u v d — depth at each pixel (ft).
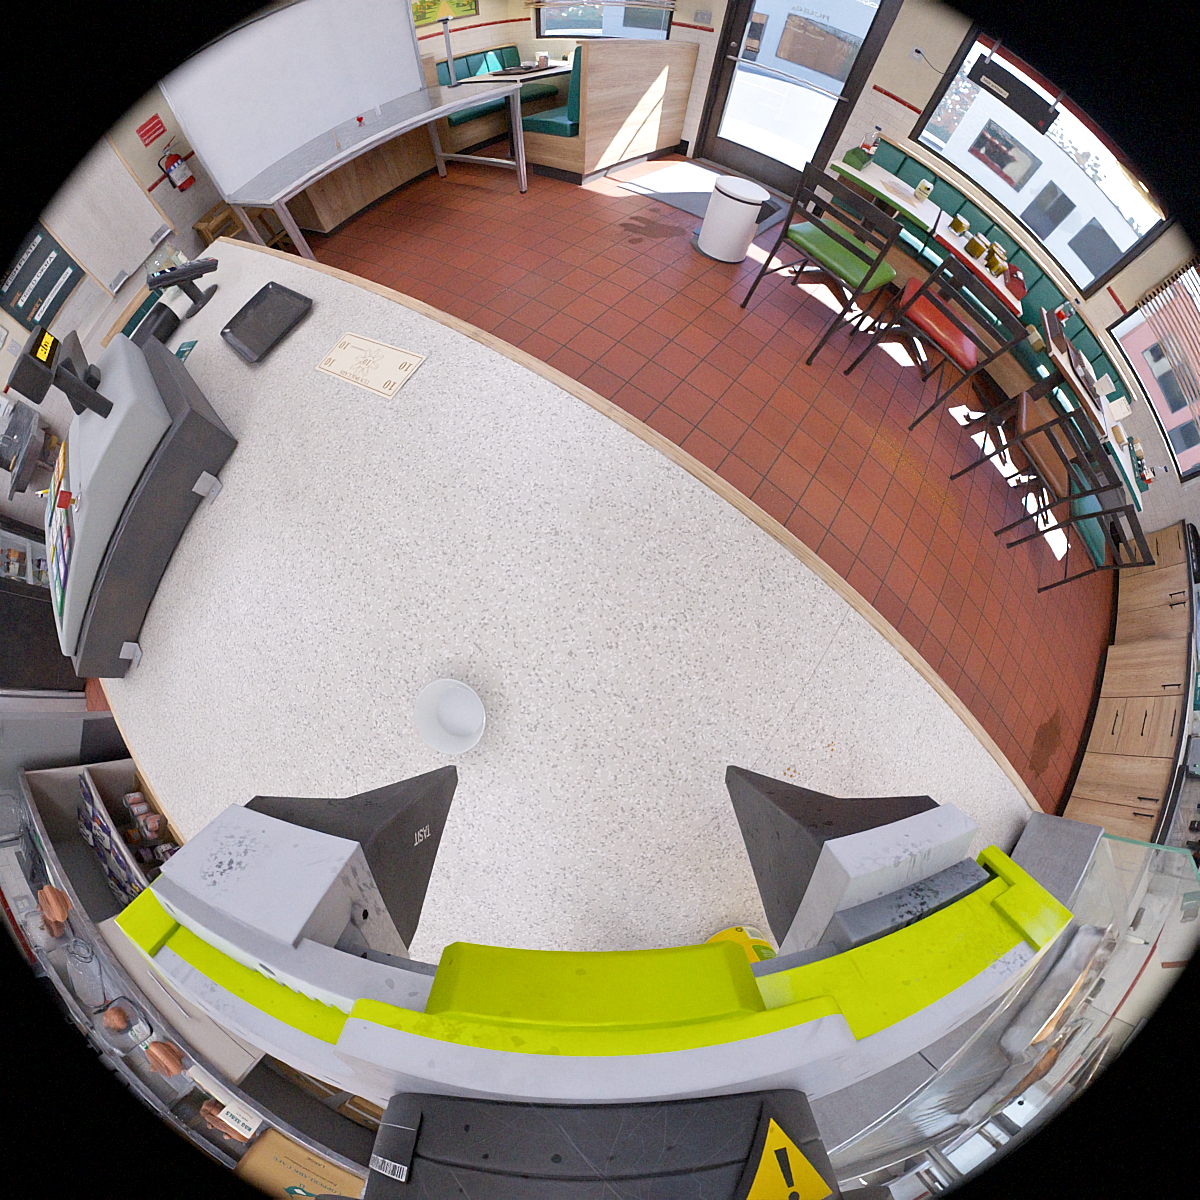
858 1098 0.545
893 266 4.657
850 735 1.148
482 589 1.155
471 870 1.031
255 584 1.112
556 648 1.143
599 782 1.095
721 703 1.144
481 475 1.204
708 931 1.032
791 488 4.456
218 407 1.204
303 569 1.131
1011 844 1.099
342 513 1.165
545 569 1.173
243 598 1.102
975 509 4.666
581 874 1.049
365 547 1.154
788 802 0.282
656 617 1.170
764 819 0.297
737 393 4.610
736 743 1.129
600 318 4.688
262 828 0.176
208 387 1.219
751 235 4.441
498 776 1.082
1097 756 3.497
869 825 0.220
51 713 1.388
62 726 1.555
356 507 1.170
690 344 4.692
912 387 4.918
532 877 1.039
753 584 1.199
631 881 1.053
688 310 4.796
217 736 1.018
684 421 4.500
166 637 1.048
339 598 1.126
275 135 1.765
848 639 1.192
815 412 4.654
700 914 1.042
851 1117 0.457
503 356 1.274
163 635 1.047
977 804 1.127
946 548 4.512
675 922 1.034
